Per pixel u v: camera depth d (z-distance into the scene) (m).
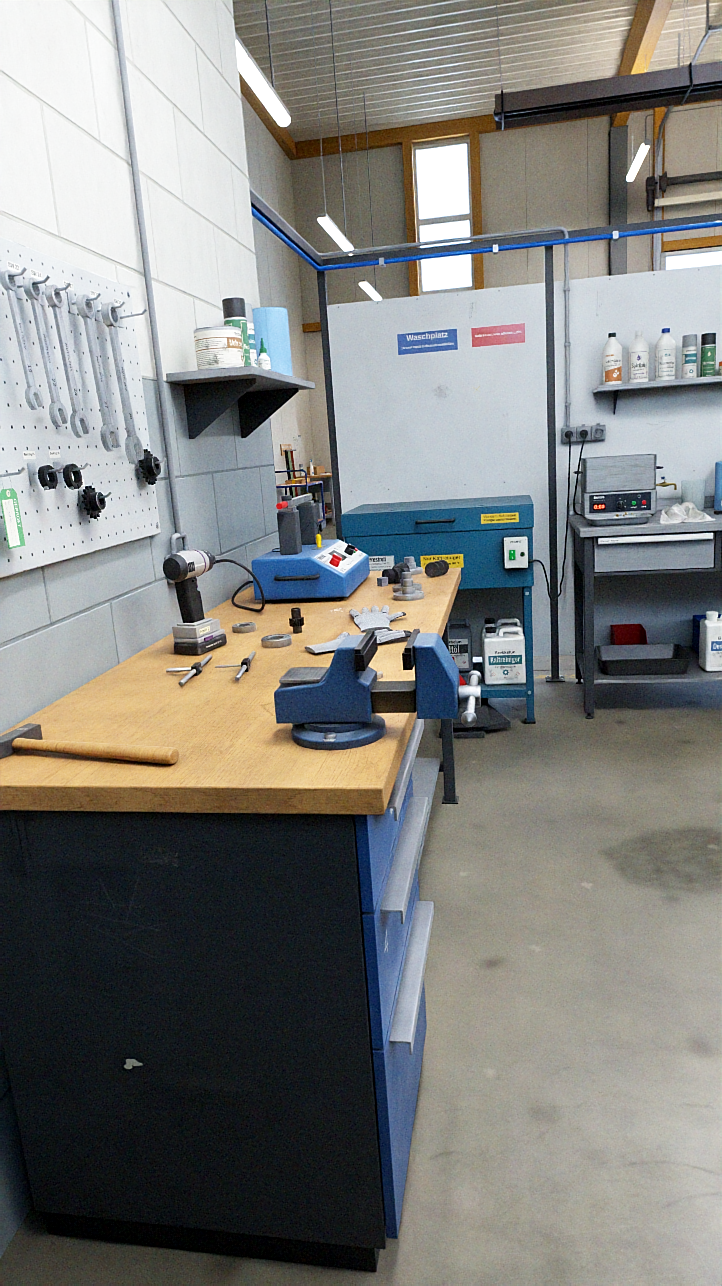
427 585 2.590
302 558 2.411
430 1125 1.620
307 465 15.045
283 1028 1.245
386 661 1.721
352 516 3.722
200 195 2.481
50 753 1.312
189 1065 1.292
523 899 2.383
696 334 3.820
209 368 2.204
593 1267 1.323
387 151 14.101
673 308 3.928
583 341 4.031
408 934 1.527
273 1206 1.330
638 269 13.863
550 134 13.617
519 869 2.548
